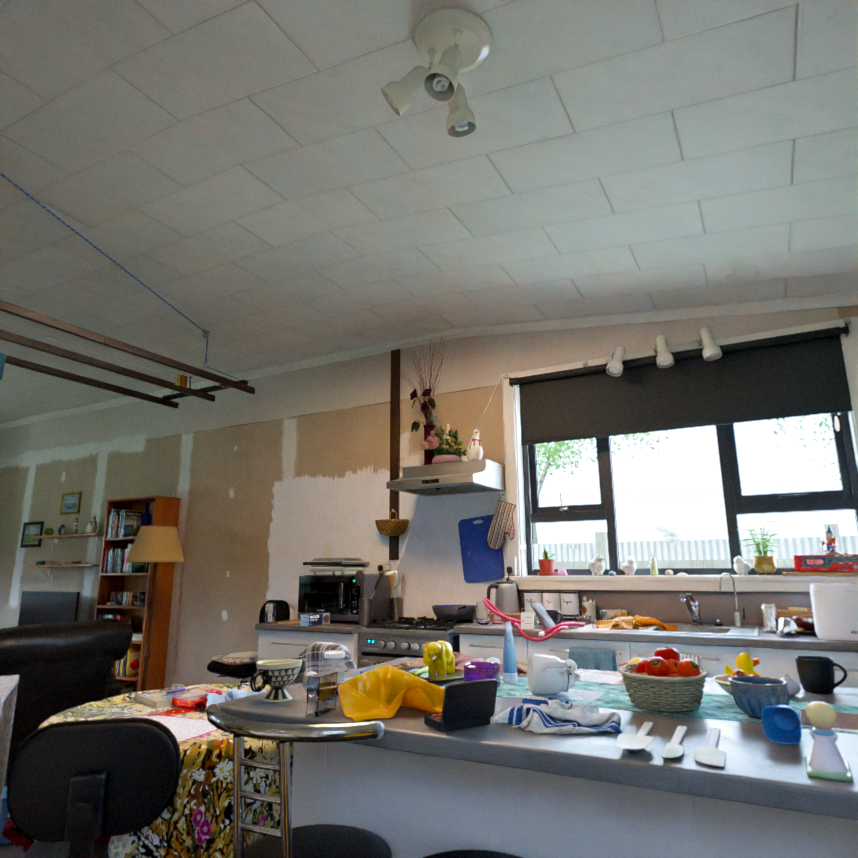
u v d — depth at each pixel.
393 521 4.191
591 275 3.316
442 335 4.414
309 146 2.417
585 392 3.826
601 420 3.739
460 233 2.995
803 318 3.350
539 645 3.079
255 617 4.761
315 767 1.672
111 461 5.995
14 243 3.196
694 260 3.040
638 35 1.753
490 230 2.938
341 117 2.228
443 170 2.491
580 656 2.928
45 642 3.603
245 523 5.001
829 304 3.289
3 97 2.213
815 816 1.145
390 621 3.621
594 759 1.076
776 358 3.351
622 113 2.071
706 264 3.070
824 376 3.223
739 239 2.803
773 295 3.347
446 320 4.222
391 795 1.552
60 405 6.311
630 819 1.289
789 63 1.800
